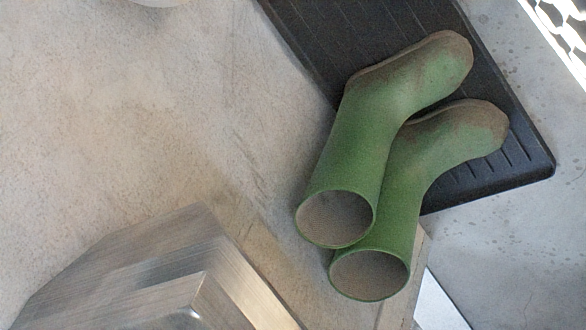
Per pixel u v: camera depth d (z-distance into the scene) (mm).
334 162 1599
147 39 1550
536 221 1934
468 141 1755
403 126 1858
